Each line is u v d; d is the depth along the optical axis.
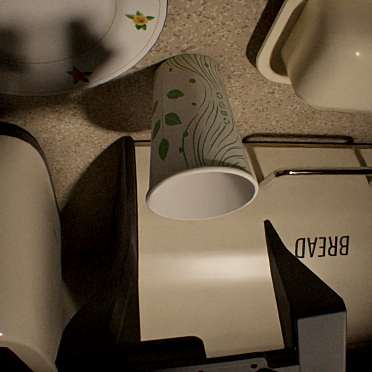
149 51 0.414
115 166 0.565
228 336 0.561
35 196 0.470
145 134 0.518
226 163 0.370
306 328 0.215
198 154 0.370
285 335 0.253
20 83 0.405
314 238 0.535
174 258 0.507
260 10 0.386
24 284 0.423
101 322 0.229
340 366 0.226
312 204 0.536
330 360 0.224
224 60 0.434
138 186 0.503
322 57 0.361
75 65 0.398
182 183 0.437
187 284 0.515
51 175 0.567
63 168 0.557
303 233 0.532
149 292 0.510
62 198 0.616
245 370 0.201
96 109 0.474
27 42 0.377
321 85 0.376
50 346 0.492
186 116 0.388
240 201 0.419
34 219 0.460
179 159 0.371
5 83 0.402
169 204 0.424
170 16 0.383
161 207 0.417
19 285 0.419
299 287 0.229
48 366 0.516
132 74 0.437
